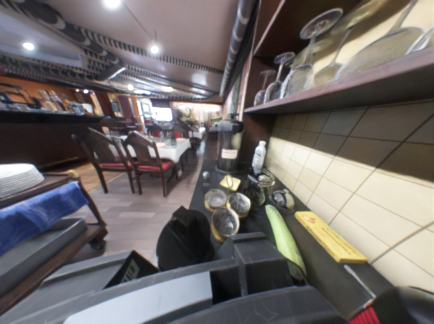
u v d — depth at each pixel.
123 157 1.306
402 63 0.109
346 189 0.297
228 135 0.493
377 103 0.250
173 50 1.733
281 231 0.271
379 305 0.140
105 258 0.050
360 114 0.283
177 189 1.644
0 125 1.648
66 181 0.652
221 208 0.322
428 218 0.211
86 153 1.265
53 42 2.090
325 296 0.214
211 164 0.705
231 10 1.085
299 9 0.326
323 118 0.363
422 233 0.216
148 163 1.300
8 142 1.683
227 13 1.112
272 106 0.310
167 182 1.776
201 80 2.981
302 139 0.437
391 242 0.241
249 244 0.060
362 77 0.129
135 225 1.105
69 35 1.486
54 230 0.852
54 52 2.459
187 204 1.378
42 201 0.548
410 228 0.224
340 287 0.227
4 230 0.489
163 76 2.845
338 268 0.252
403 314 0.124
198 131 3.141
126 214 1.217
